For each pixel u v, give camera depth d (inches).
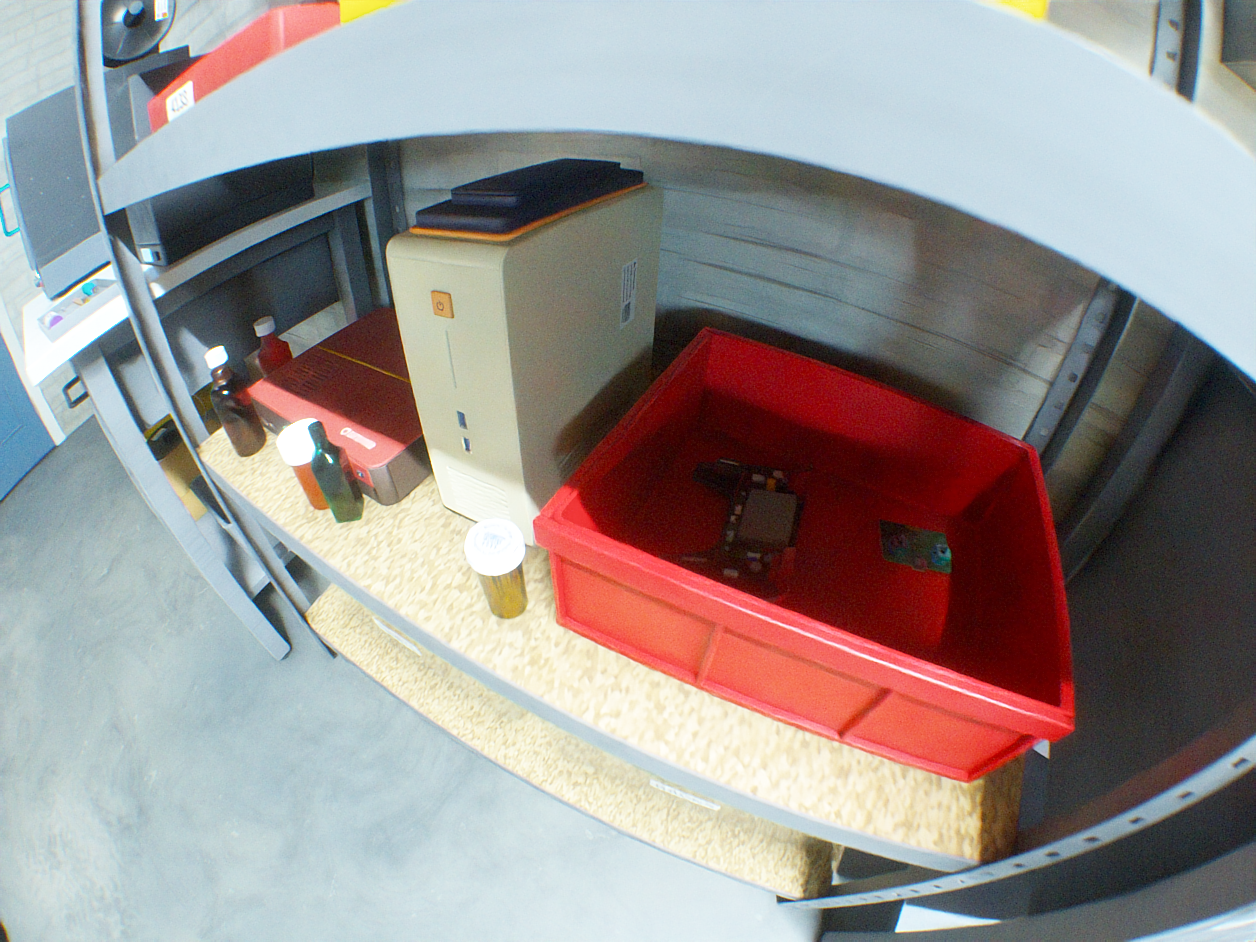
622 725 13.07
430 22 3.37
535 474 15.33
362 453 17.26
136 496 44.11
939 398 19.98
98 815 18.71
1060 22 7.68
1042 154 2.20
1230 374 8.51
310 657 33.82
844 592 16.24
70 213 16.01
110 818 19.09
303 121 4.74
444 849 25.20
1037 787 21.41
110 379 15.78
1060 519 19.66
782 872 21.52
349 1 5.62
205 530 33.54
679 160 18.88
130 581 35.59
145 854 18.46
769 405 20.12
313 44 3.86
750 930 22.23
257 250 21.83
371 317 25.52
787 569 14.25
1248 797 3.63
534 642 14.81
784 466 20.74
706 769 12.18
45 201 13.54
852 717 11.73
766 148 3.23
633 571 11.34
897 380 20.57
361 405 19.41
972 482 17.46
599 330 15.91
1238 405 8.05
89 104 7.63
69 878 13.17
